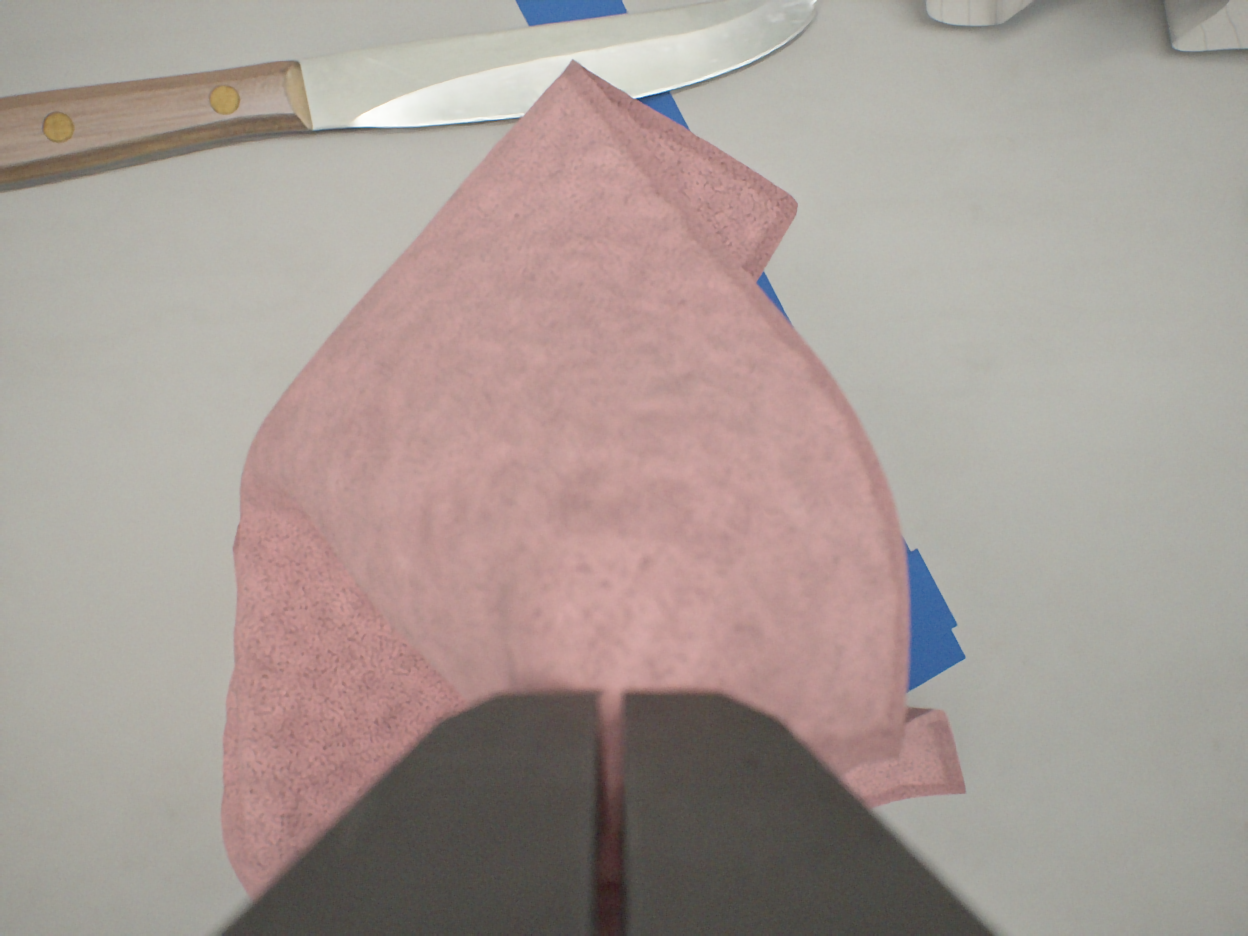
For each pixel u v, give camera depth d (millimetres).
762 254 223
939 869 235
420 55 211
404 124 212
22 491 210
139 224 210
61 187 208
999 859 237
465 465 129
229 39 211
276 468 183
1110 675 239
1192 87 236
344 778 203
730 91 223
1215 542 240
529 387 137
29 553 210
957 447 232
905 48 227
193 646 215
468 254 179
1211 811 243
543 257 173
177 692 215
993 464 233
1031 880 238
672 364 139
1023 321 233
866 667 119
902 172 228
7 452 209
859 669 118
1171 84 235
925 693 234
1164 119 235
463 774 80
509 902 65
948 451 232
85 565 212
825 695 112
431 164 217
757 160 225
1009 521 234
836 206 227
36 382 209
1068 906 239
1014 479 234
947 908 65
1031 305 233
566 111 196
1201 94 236
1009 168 231
